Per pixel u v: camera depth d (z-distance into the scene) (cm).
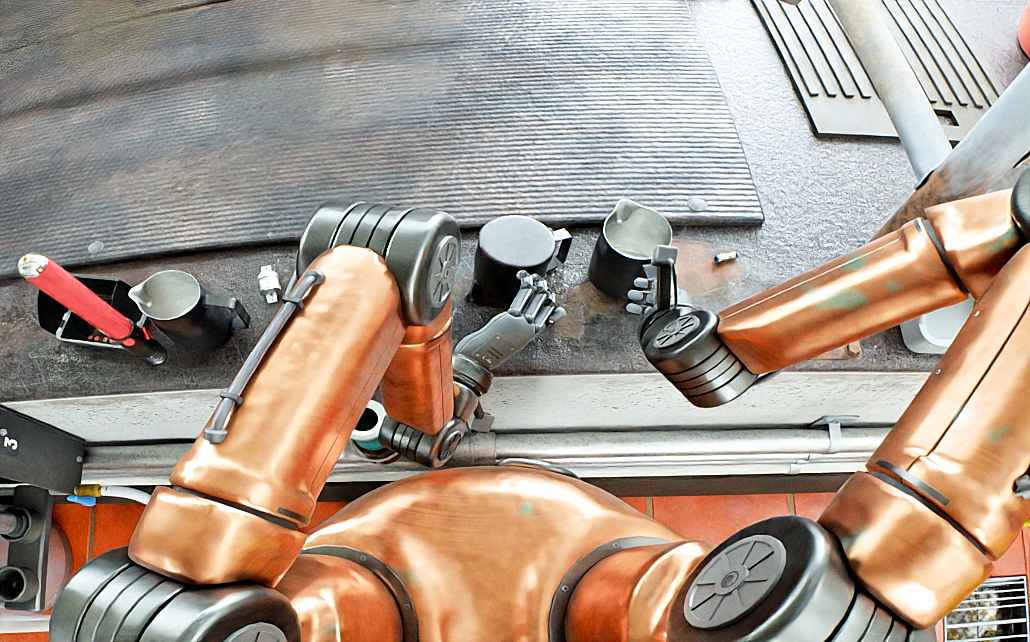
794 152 85.3
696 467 122.1
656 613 39.6
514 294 82.9
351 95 98.6
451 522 52.7
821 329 41.6
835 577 28.8
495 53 96.1
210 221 97.1
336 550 54.5
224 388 94.4
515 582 50.5
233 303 84.2
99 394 97.5
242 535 37.0
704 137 86.4
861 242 80.6
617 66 91.7
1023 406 25.7
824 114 84.6
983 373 27.9
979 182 42.7
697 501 148.1
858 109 83.8
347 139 96.5
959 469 27.2
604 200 86.8
